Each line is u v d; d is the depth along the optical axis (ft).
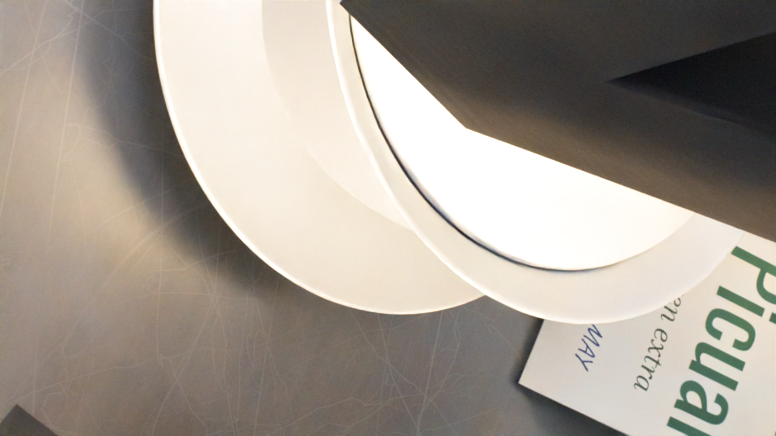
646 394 1.018
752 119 0.197
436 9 0.232
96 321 0.833
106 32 0.834
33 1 0.807
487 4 0.218
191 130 0.810
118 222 0.840
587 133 0.235
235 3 0.840
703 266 0.809
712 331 1.037
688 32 0.185
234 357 0.884
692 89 0.205
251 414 0.891
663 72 0.210
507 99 0.246
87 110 0.828
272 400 0.899
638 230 0.764
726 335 1.038
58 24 0.816
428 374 0.966
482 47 0.234
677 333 1.031
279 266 0.839
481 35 0.230
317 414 0.918
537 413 1.020
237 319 0.885
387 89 0.695
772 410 1.034
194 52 0.817
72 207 0.823
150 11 0.849
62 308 0.821
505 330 1.003
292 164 0.863
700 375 1.028
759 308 1.047
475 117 0.263
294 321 0.908
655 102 0.209
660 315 1.032
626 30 0.196
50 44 0.814
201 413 0.872
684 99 0.205
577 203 0.730
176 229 0.861
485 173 0.707
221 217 0.878
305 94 0.762
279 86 0.799
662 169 0.228
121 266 0.841
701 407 1.024
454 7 0.227
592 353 1.016
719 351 1.035
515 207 0.720
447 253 0.707
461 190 0.712
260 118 0.850
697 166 0.218
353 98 0.676
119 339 0.841
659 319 1.031
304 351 0.912
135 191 0.846
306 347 0.913
